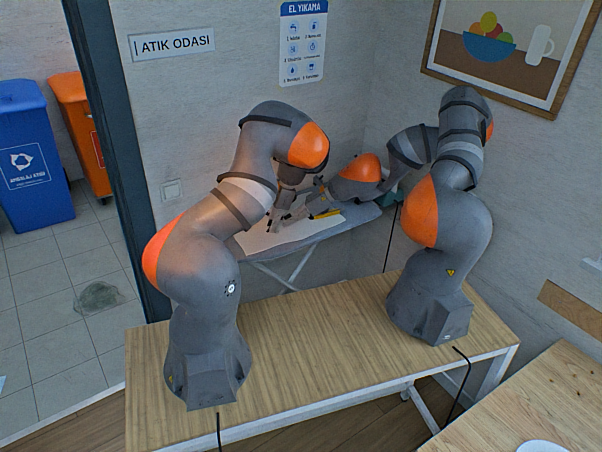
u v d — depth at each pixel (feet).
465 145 4.136
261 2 4.881
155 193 5.357
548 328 5.229
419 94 5.746
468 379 6.672
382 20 5.887
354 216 6.017
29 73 10.182
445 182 3.909
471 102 4.314
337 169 6.984
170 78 4.742
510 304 5.578
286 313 4.545
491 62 4.753
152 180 5.244
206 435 3.557
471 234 3.682
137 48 4.385
